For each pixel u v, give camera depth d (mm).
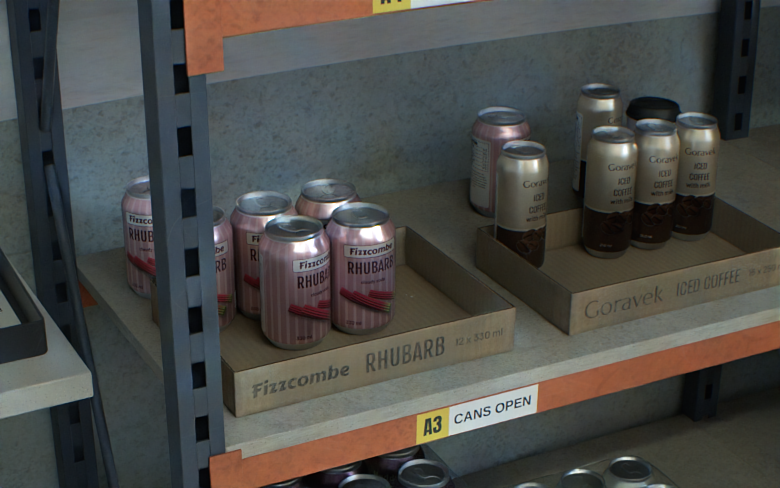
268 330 1423
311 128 1706
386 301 1432
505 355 1416
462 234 1657
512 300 1514
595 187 1544
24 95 1499
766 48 1917
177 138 1168
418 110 1751
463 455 2040
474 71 1756
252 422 1327
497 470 2036
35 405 1324
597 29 1796
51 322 1417
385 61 1702
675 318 1473
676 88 1889
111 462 1603
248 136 1679
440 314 1484
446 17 1705
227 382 1329
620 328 1457
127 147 1626
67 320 1645
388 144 1758
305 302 1394
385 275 1417
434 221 1690
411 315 1484
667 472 2018
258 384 1324
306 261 1373
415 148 1775
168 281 1194
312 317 1405
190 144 1175
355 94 1708
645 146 1539
